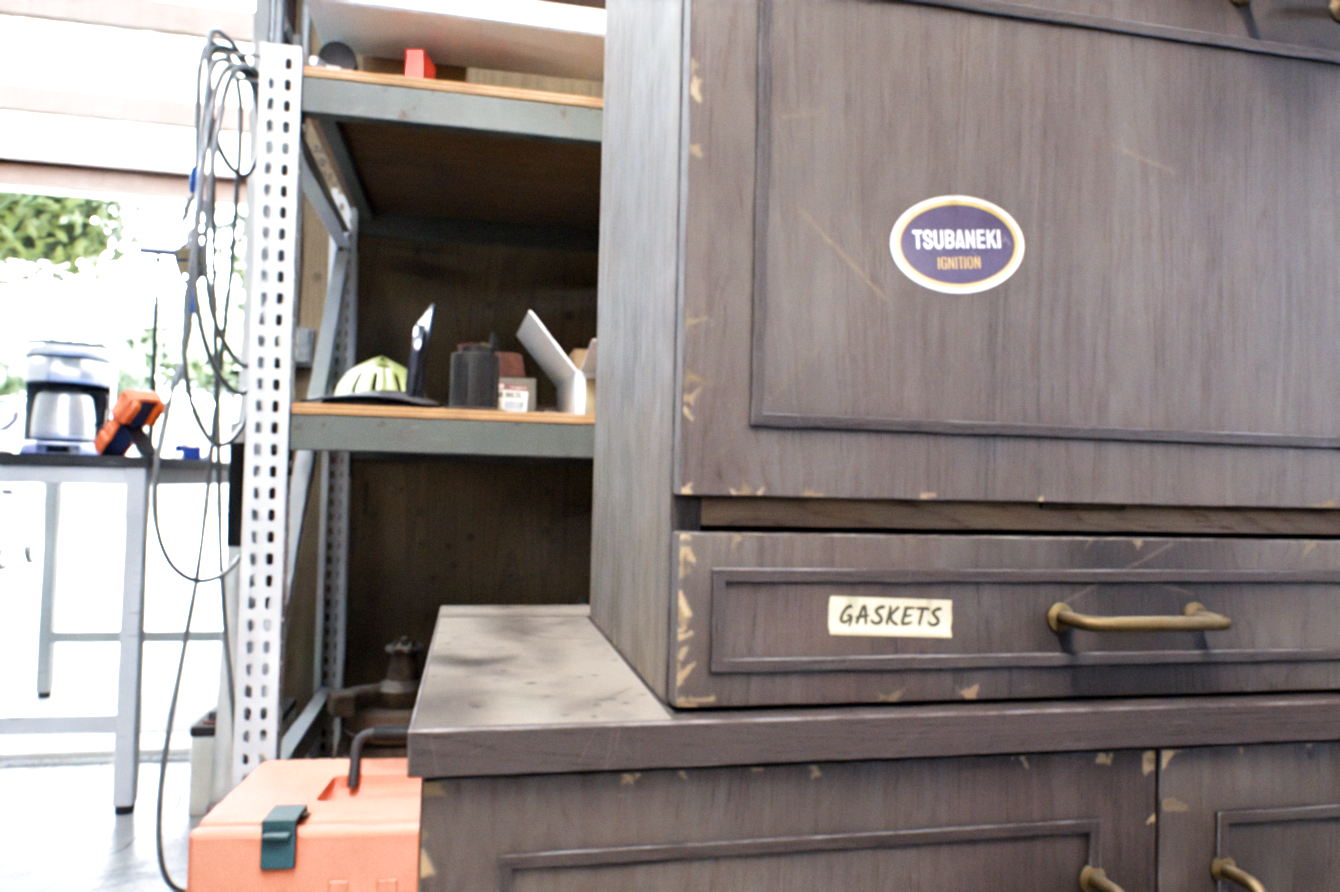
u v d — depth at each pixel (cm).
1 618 461.5
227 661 167.8
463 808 48.1
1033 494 56.2
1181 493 58.4
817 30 54.0
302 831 117.3
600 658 66.7
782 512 54.7
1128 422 57.7
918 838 53.1
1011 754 55.0
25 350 267.3
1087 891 55.4
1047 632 56.1
